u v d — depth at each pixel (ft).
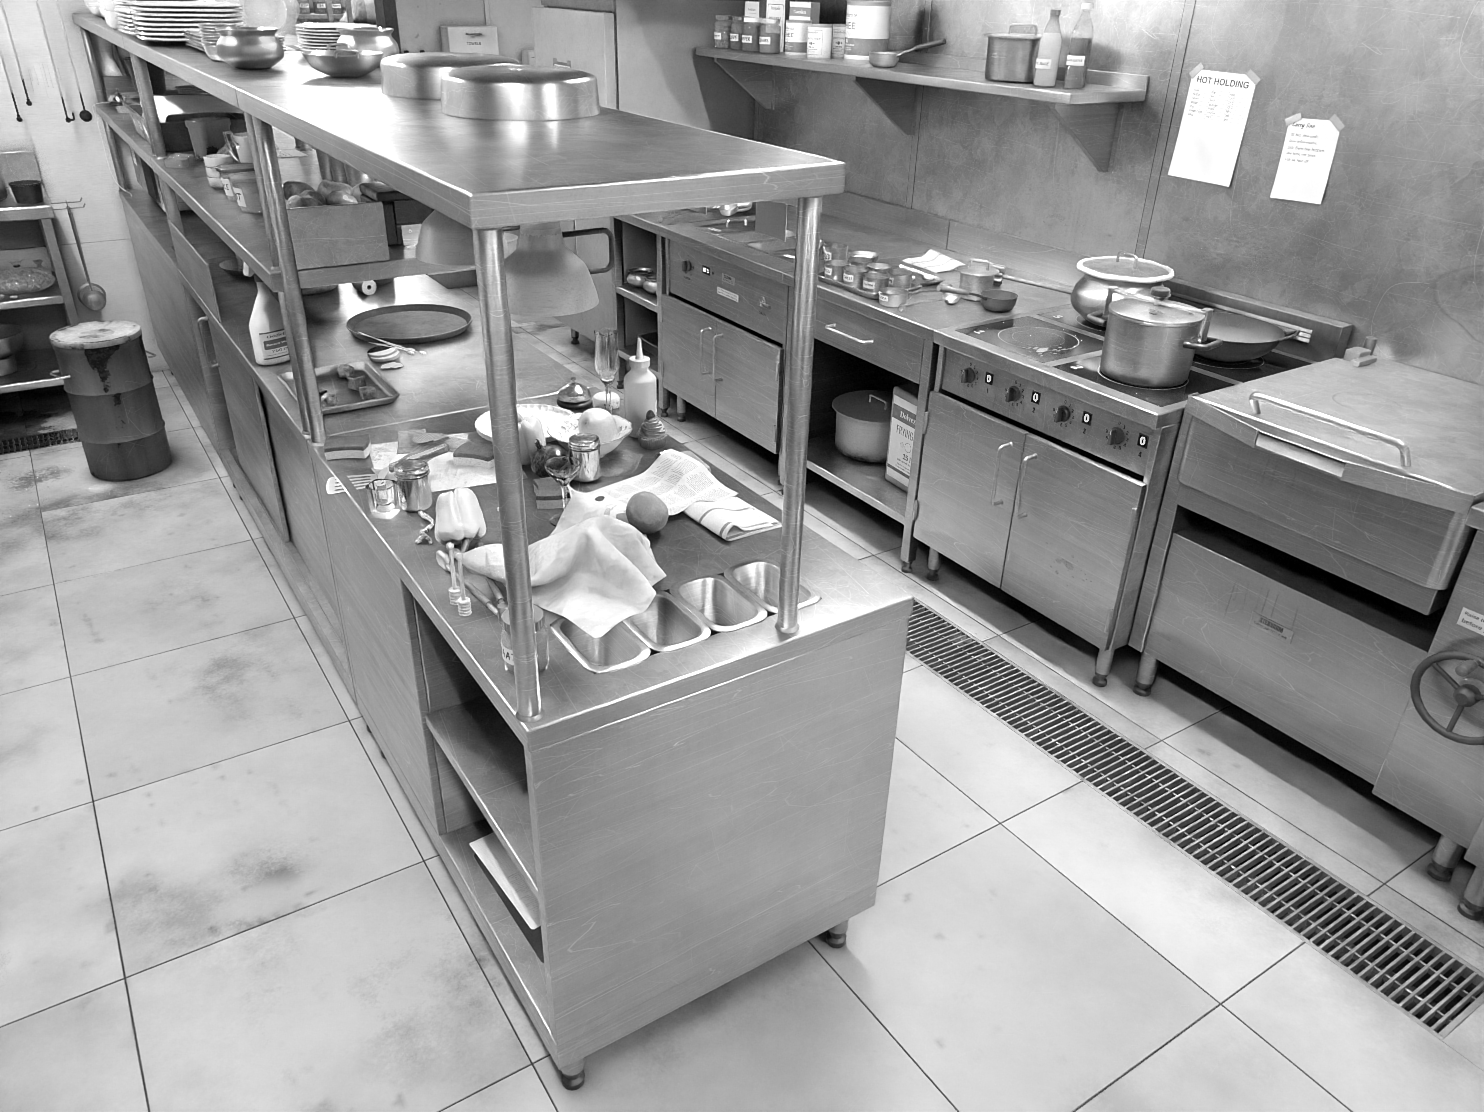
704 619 5.592
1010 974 7.059
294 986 6.844
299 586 10.025
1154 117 10.706
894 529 12.726
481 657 5.254
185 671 9.847
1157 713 9.629
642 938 5.817
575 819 5.153
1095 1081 6.385
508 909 6.628
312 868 7.740
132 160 14.854
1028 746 9.170
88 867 7.698
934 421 10.710
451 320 10.208
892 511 11.708
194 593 11.064
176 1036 6.506
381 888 7.588
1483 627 7.037
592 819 5.219
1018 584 10.277
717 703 5.363
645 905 5.714
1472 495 6.724
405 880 7.660
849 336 11.345
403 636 6.537
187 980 6.865
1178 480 8.589
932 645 10.586
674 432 15.251
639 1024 6.138
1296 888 7.798
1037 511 9.832
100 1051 6.405
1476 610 7.049
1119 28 10.787
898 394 11.792
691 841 5.703
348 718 9.297
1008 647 10.527
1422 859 8.085
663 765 5.337
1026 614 11.085
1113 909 7.576
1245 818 8.440
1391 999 6.986
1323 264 9.664
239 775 8.606
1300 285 9.888
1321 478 7.569
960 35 12.530
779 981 6.966
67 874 7.635
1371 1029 6.750
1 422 14.992
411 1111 6.116
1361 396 8.336
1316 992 6.989
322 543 9.261
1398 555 7.248
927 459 10.942
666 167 4.195
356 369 8.904
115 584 11.186
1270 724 8.700
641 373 7.578
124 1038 6.486
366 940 7.181
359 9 22.432
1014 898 7.645
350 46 7.797
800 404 4.921
